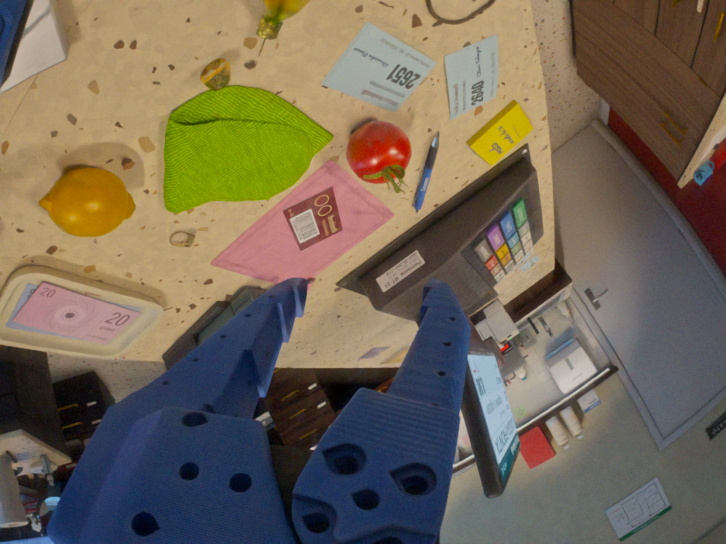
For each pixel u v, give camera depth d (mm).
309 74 282
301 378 2605
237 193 343
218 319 485
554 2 1488
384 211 499
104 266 330
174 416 61
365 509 51
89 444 62
